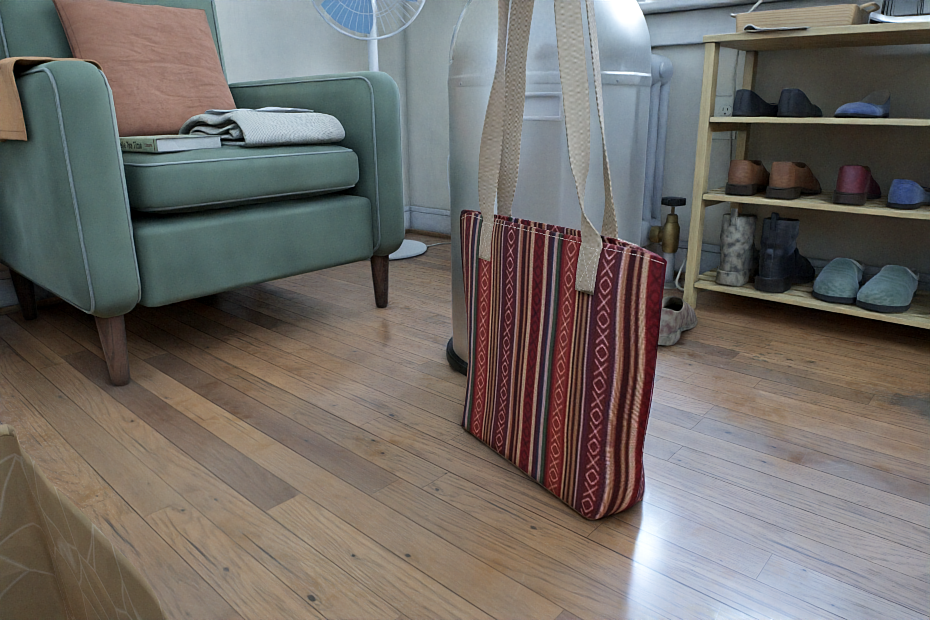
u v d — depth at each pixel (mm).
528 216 1072
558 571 700
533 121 1025
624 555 724
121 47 1468
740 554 721
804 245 1690
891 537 741
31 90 1014
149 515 803
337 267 2098
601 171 1058
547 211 1064
